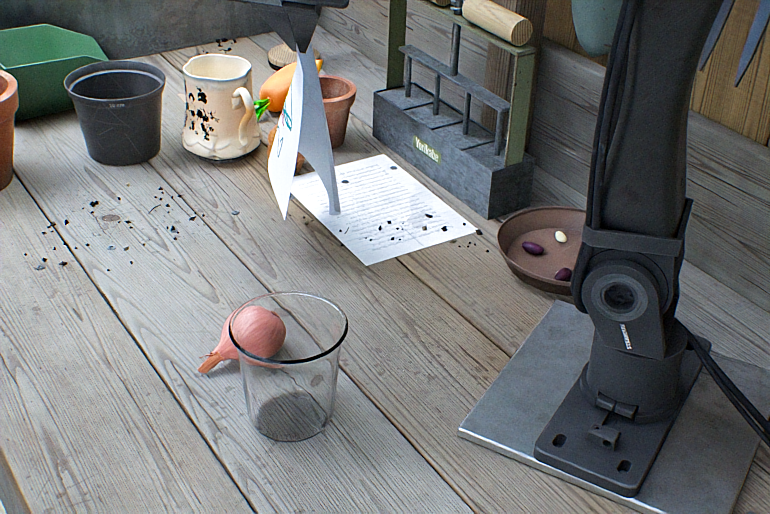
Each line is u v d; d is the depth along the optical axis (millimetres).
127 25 1267
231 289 880
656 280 674
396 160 1090
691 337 757
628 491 679
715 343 842
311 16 761
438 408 762
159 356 802
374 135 1131
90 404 753
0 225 953
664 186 636
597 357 729
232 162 1072
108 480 691
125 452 713
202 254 924
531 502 687
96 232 949
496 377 795
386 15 1256
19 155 1067
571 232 972
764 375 795
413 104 1084
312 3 731
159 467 702
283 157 881
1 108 949
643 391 718
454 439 735
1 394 759
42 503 673
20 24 1195
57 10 1211
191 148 1057
